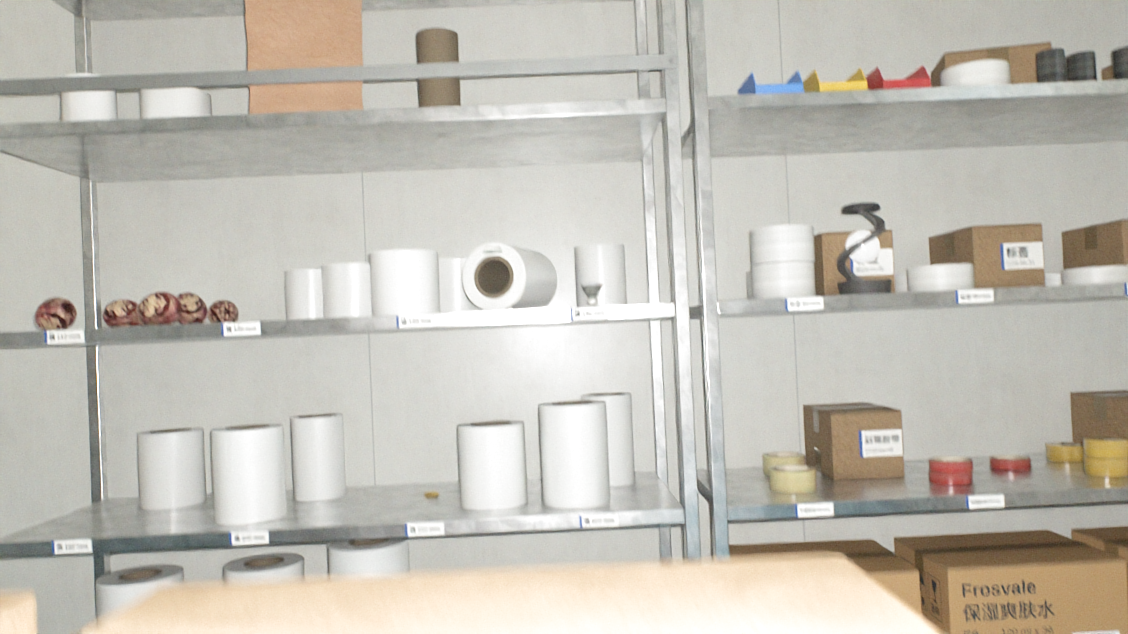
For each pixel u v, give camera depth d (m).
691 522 1.787
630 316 1.791
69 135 1.775
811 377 2.333
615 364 2.323
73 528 1.870
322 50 1.937
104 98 1.898
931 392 2.339
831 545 2.140
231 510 1.824
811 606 0.514
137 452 2.294
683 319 1.793
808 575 0.578
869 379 2.336
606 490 1.876
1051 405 2.345
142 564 2.289
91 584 2.286
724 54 2.342
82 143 1.846
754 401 2.329
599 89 2.334
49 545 1.760
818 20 2.349
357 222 2.315
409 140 1.952
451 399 2.313
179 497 2.061
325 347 2.308
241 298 2.306
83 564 2.286
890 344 2.339
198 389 2.300
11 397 2.289
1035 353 2.346
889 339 2.339
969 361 2.342
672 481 2.321
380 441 2.307
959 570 1.897
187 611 0.560
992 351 2.344
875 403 2.335
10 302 2.293
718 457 1.790
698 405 2.326
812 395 2.332
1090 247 2.179
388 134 1.887
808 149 2.249
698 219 1.811
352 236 2.314
